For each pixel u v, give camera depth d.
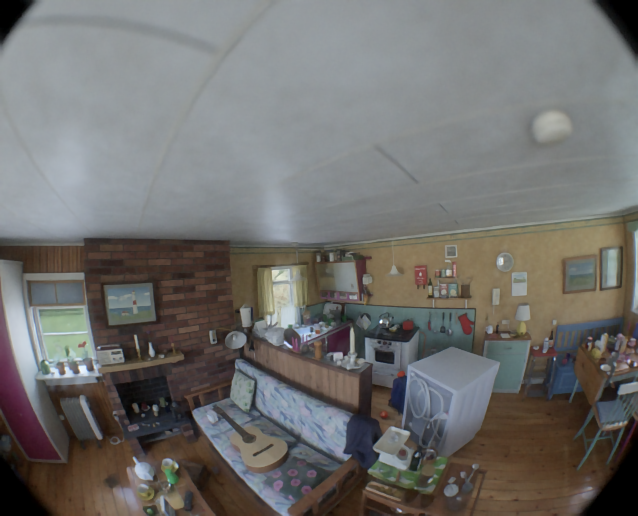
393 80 0.270
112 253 1.414
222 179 0.650
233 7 0.130
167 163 0.475
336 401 1.453
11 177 0.175
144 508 0.350
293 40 0.195
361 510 0.709
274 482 0.824
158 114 0.284
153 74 0.193
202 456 1.313
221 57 0.205
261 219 1.346
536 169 0.507
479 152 0.480
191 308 1.954
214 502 0.795
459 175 0.673
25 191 0.276
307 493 0.737
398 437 1.007
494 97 0.253
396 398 2.118
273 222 1.482
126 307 1.454
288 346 1.935
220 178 0.639
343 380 1.413
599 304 1.047
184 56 0.183
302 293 3.486
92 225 0.903
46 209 0.472
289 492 0.744
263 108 0.338
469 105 0.297
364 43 0.200
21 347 0.535
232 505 0.807
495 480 0.637
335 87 0.295
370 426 1.058
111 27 0.083
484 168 0.584
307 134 0.443
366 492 0.713
